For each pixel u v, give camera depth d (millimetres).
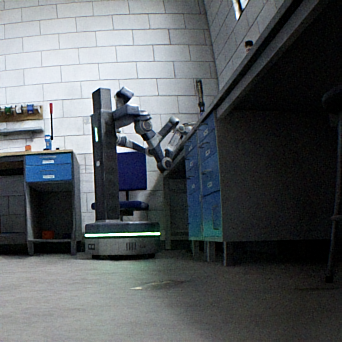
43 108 4360
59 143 4334
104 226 2776
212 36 3892
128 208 3635
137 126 2758
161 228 4137
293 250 2438
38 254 4004
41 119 4374
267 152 1824
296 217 1799
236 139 1857
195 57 4006
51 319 849
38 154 3615
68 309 960
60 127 4328
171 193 4108
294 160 1794
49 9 4320
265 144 1825
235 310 820
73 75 4286
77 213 3770
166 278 1518
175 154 3082
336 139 1735
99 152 2879
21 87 4404
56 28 4310
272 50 1091
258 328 645
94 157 2959
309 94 1510
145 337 658
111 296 1134
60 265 2422
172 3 4031
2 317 887
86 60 4253
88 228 2934
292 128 1790
